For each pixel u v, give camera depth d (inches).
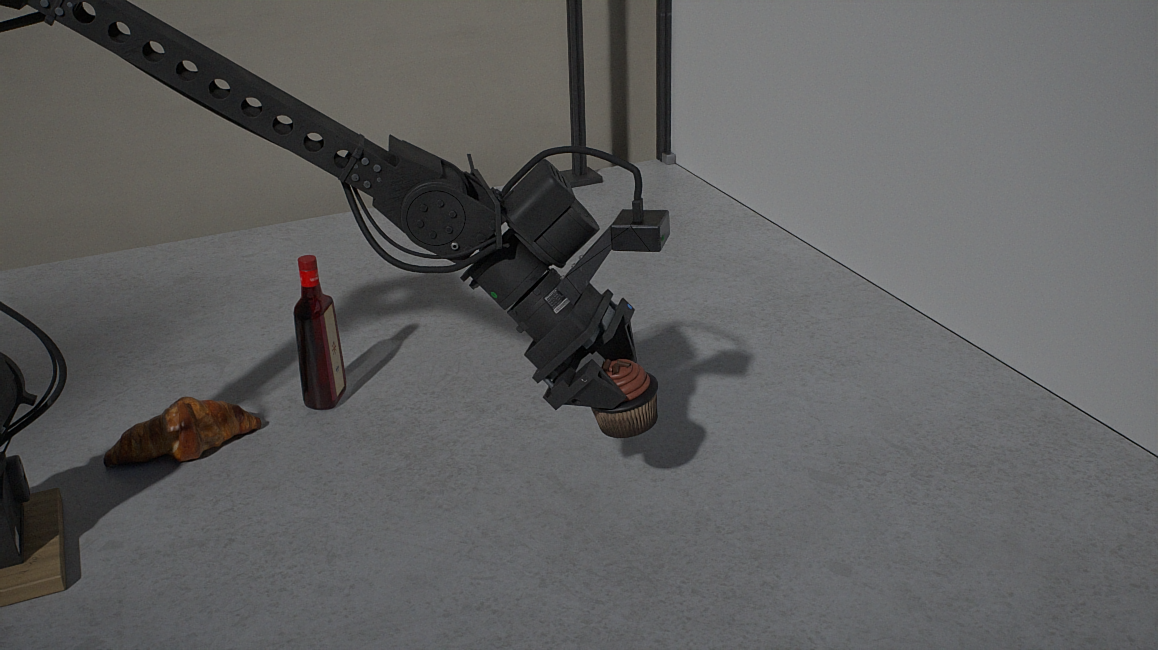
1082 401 49.01
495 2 75.67
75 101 67.29
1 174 67.18
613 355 41.53
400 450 47.97
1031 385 51.19
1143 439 46.34
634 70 82.03
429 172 37.11
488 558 41.35
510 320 58.65
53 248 70.07
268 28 70.24
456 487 45.42
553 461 46.88
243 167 73.00
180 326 59.19
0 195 67.61
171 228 72.62
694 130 76.46
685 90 76.48
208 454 48.15
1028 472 45.15
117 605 39.66
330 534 42.92
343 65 73.09
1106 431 47.63
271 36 70.51
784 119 66.03
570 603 39.04
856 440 47.60
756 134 69.23
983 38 50.02
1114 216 45.38
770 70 66.34
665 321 58.01
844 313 58.20
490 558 41.35
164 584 40.60
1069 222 47.62
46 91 66.42
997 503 43.39
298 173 74.67
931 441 47.35
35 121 66.81
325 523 43.55
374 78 74.28
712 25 71.42
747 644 37.00
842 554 40.95
